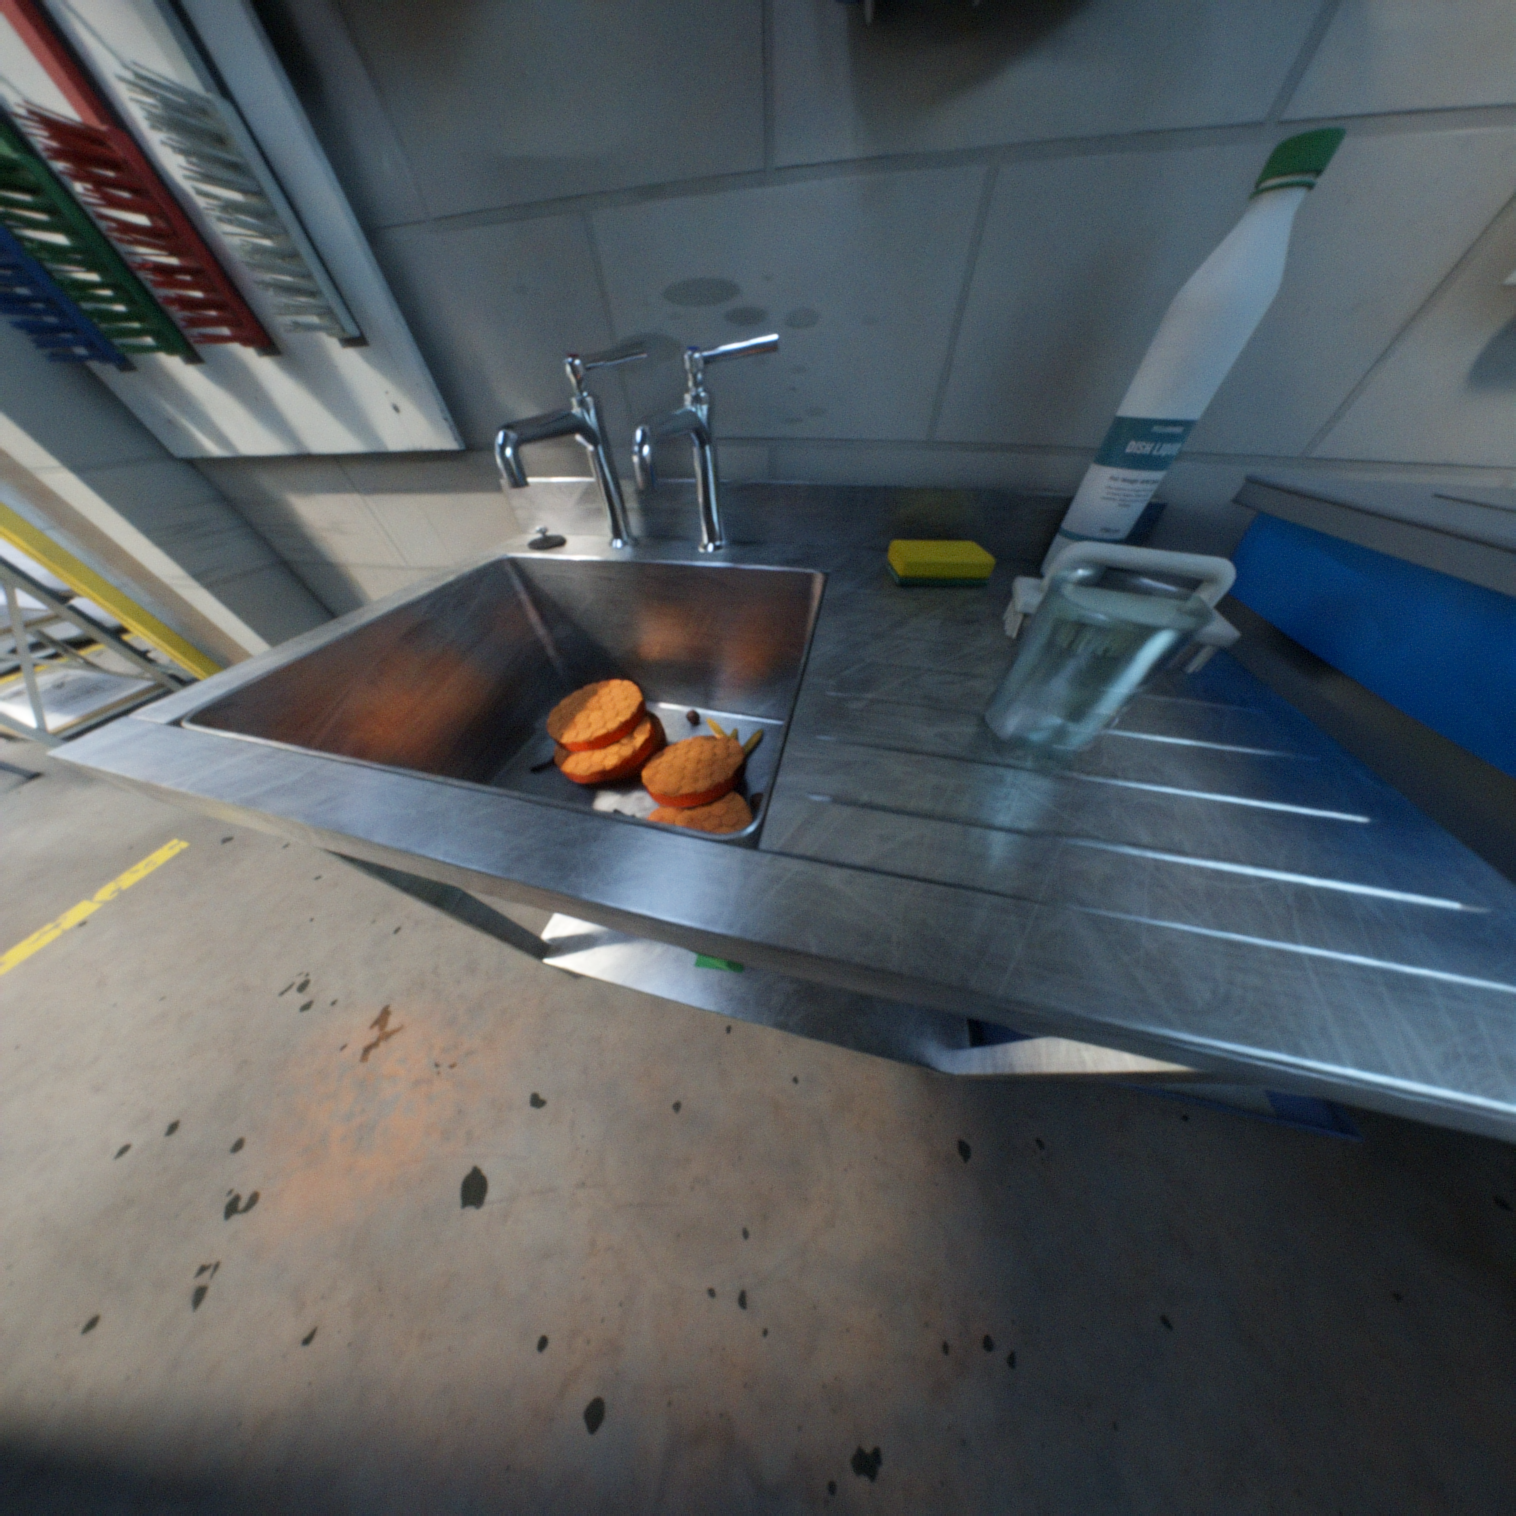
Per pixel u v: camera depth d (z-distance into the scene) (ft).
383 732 1.332
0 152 1.190
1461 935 0.490
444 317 1.409
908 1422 1.597
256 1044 2.606
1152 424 1.014
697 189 1.064
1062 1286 1.847
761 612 1.662
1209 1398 1.610
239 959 3.015
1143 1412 1.594
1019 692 0.698
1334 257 0.905
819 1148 2.238
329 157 1.157
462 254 1.268
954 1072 1.995
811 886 0.566
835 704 0.876
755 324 1.253
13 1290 1.842
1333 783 0.687
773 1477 1.514
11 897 3.411
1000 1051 1.607
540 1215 2.050
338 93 1.058
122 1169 2.158
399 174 1.156
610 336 1.355
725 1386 1.669
